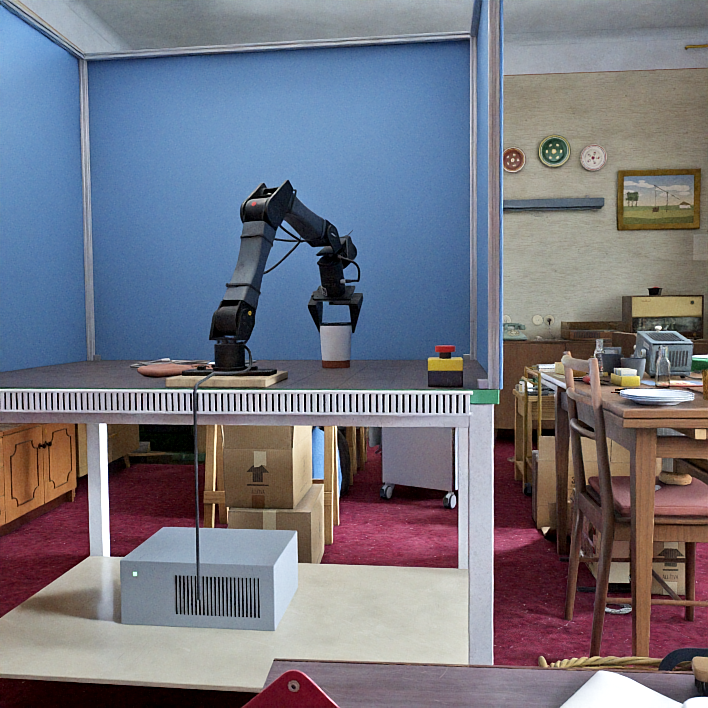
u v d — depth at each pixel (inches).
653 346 105.80
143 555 72.72
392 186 87.26
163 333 91.83
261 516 104.62
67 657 64.82
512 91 223.42
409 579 83.06
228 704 74.00
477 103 83.52
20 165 77.96
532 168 224.13
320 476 139.49
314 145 88.17
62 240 86.58
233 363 59.38
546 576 109.01
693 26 215.54
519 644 86.78
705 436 73.61
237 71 88.87
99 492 91.68
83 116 90.98
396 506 149.30
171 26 212.20
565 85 221.97
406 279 87.65
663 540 78.73
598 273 224.10
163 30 215.12
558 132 222.89
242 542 76.58
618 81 220.58
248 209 63.26
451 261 86.87
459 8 201.47
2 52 74.80
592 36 219.93
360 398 53.53
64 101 87.12
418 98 86.33
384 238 87.72
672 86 219.32
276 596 70.40
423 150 86.58
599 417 78.62
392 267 87.78
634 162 221.44
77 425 156.67
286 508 105.54
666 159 220.59
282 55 88.07
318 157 88.19
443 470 147.72
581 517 92.58
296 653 65.19
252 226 62.62
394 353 88.31
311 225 68.96
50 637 68.89
